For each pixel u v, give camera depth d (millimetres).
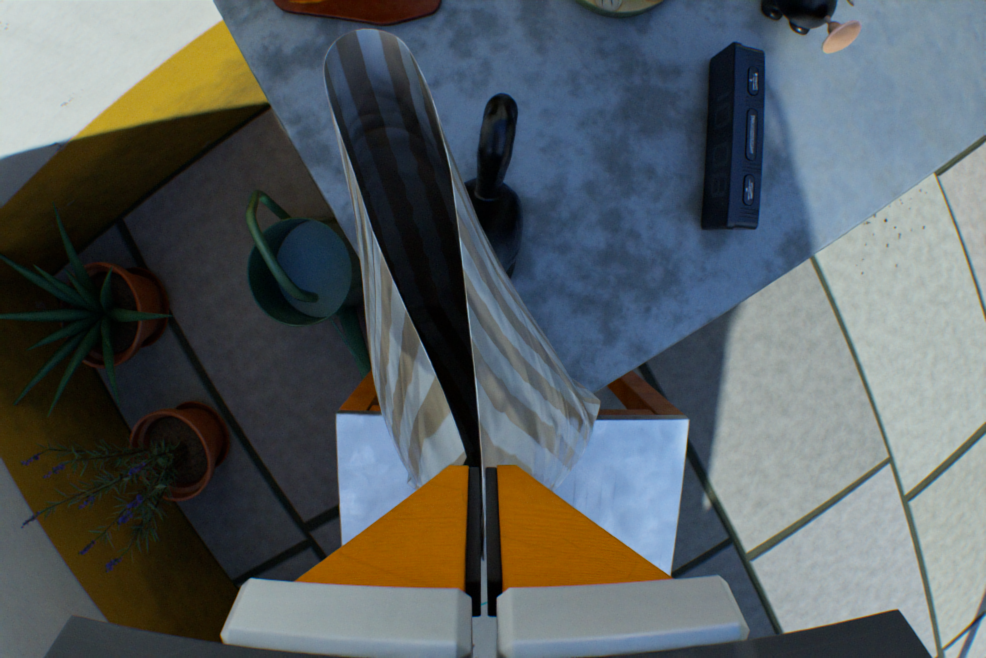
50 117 702
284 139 1214
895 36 444
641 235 462
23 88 594
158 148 1056
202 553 1297
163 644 51
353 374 1277
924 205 1263
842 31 380
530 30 440
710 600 67
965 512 1372
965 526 1378
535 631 64
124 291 1114
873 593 1389
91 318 1067
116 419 1261
